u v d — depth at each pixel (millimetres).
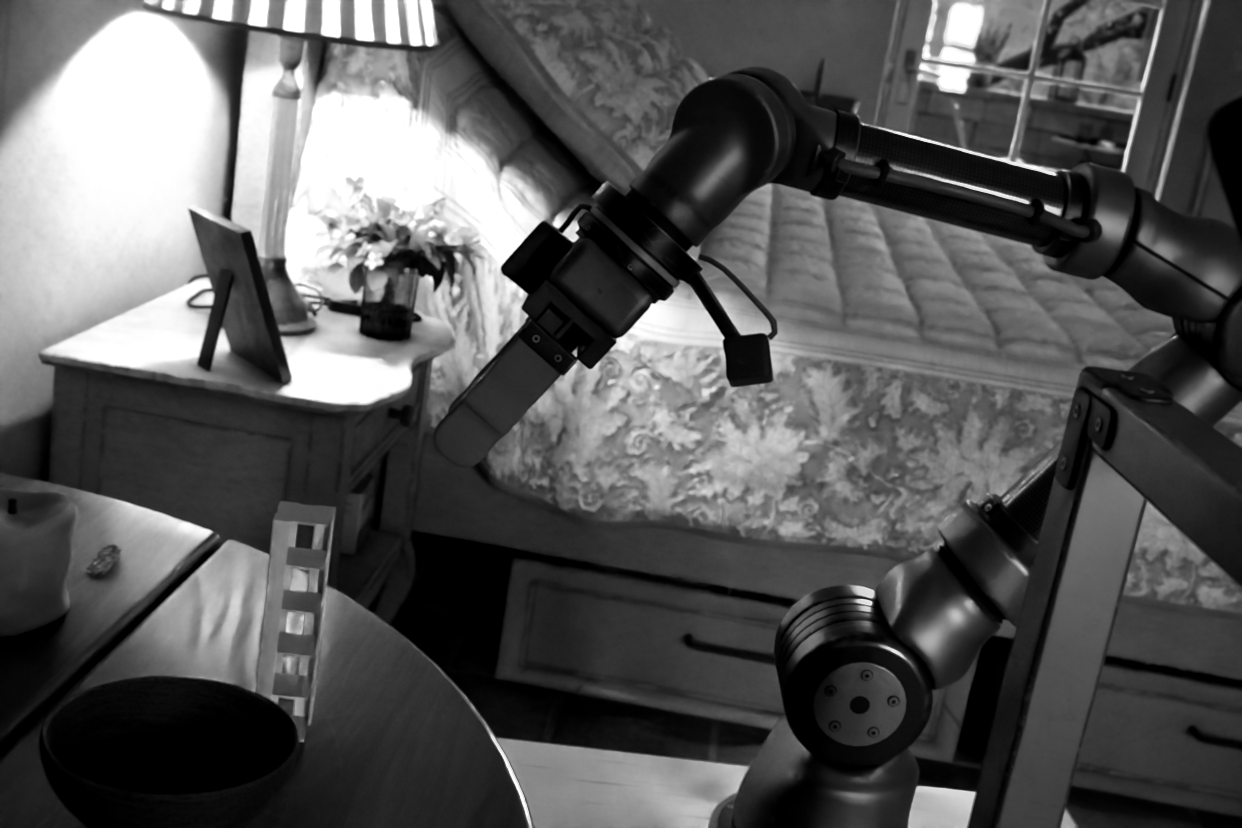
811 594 961
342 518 1847
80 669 917
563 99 2444
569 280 785
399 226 2011
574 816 1146
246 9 1785
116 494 1833
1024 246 3282
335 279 2324
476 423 800
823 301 2347
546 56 2466
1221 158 388
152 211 2122
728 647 2491
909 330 2306
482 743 895
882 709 897
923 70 5676
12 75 1663
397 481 2257
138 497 1831
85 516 1134
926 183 808
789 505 2271
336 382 1839
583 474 2290
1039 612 687
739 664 2497
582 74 2471
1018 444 2218
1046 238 833
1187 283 830
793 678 896
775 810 921
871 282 2536
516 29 2451
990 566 880
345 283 2329
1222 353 841
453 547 3174
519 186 2364
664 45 3246
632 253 800
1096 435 647
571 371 2275
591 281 785
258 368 1846
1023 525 887
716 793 1211
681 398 2263
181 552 1096
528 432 2348
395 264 2016
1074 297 2696
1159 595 2228
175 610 1003
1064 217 822
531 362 792
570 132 2489
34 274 1800
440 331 2171
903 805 924
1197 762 2457
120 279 2054
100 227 1961
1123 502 665
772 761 951
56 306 1874
